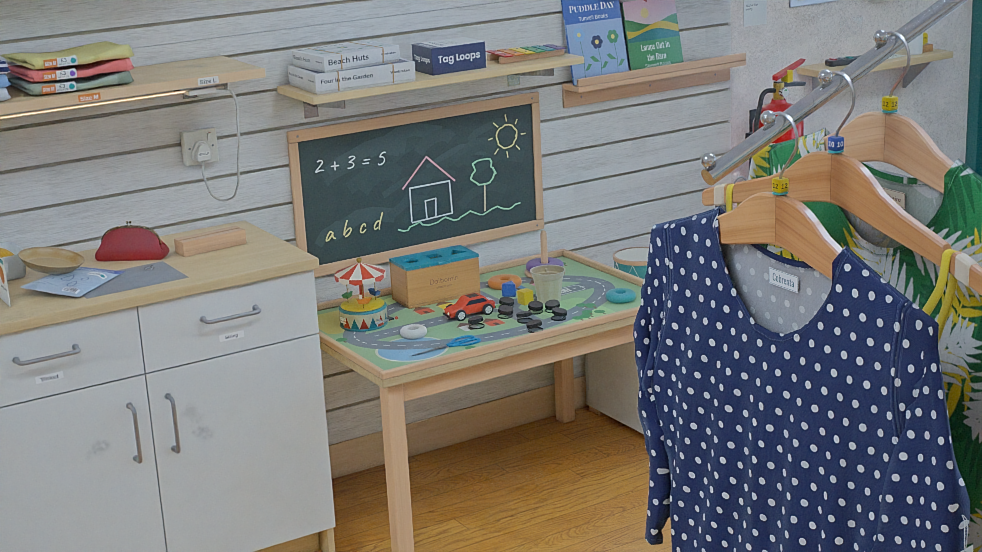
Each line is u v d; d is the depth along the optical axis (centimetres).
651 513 188.5
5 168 359.9
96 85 341.3
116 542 348.8
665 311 179.3
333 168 403.6
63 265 351.4
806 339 159.1
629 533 386.6
